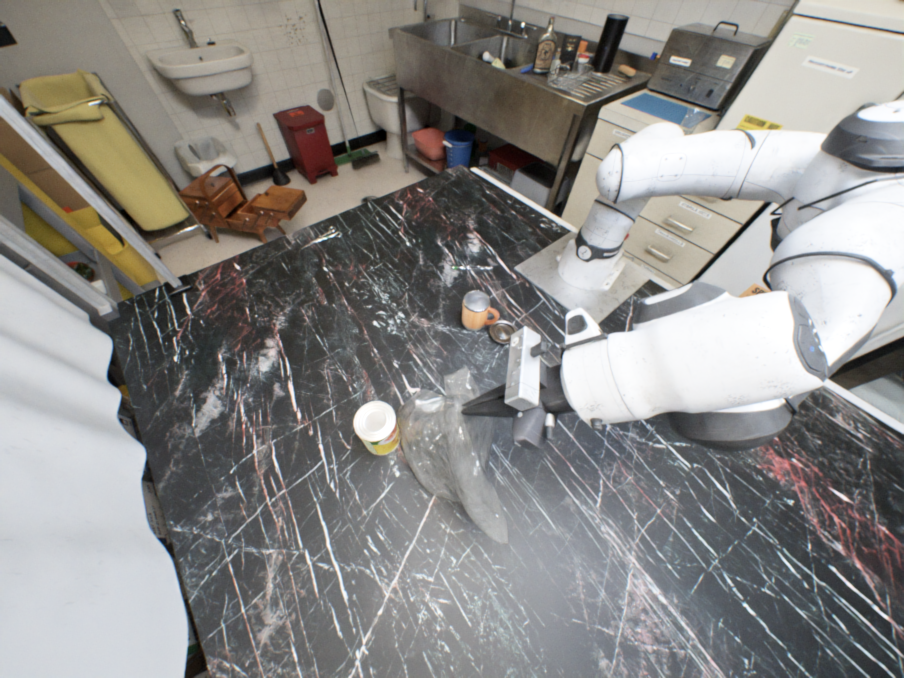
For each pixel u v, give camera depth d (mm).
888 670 476
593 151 1396
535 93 1451
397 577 524
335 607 500
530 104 1503
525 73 1538
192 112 2022
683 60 1254
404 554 543
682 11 1375
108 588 407
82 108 1412
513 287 918
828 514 597
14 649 296
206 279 902
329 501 586
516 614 501
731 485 622
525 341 338
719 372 230
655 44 1499
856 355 1087
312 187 2504
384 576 524
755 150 517
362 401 702
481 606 506
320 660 466
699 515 590
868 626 505
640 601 515
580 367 303
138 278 1704
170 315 824
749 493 614
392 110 2405
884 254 320
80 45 1602
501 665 468
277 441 646
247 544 544
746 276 1208
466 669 464
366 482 606
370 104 2525
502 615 500
